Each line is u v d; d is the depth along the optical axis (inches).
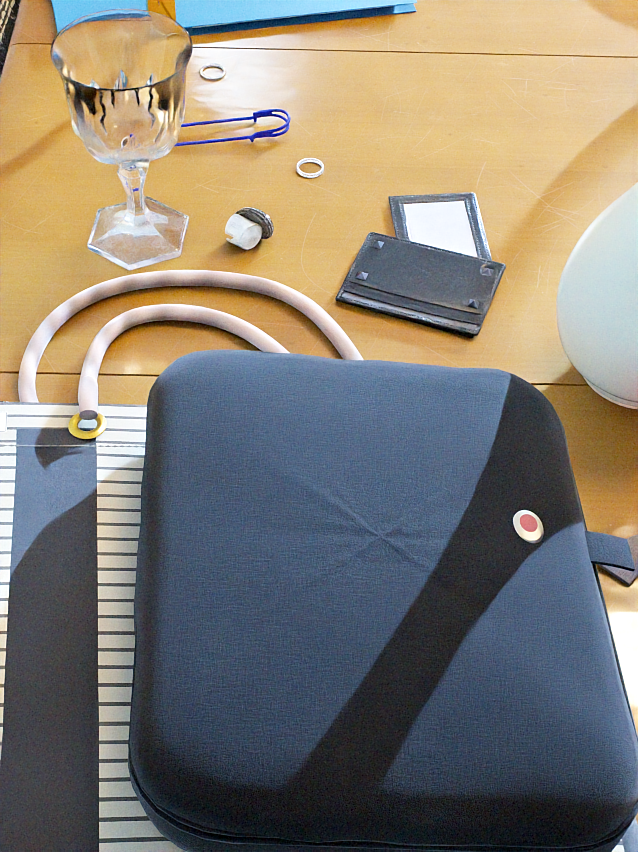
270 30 49.98
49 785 27.67
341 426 32.48
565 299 37.58
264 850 25.95
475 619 28.70
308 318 40.94
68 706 29.09
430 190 44.63
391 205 43.94
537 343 40.45
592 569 30.95
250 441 31.79
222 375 33.43
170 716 26.43
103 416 35.10
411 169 45.27
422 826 25.75
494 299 41.56
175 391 33.12
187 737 26.10
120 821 27.29
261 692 26.89
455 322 40.67
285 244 42.93
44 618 30.56
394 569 29.53
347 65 48.74
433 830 25.78
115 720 29.05
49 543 32.13
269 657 27.46
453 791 26.01
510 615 28.93
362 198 44.33
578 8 51.16
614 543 31.61
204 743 26.04
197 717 26.39
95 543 32.32
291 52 49.17
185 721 26.34
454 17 50.67
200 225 43.41
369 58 49.02
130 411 35.66
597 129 46.72
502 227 43.57
